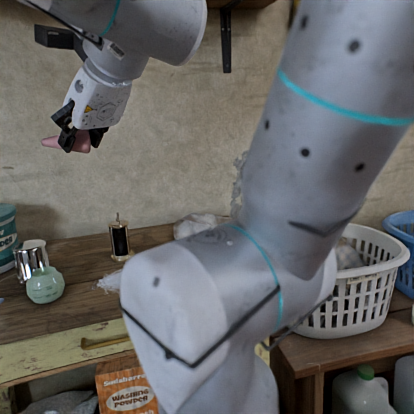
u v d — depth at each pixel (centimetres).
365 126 23.7
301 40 23.7
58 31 61.3
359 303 106.6
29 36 99.2
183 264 29.8
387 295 110.9
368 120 23.5
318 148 25.1
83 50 63.6
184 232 106.2
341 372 131.4
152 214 121.6
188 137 117.6
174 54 49.6
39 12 98.4
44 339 77.4
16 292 85.1
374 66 21.6
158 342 29.5
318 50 22.7
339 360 102.3
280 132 26.4
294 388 119.0
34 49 100.2
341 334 109.5
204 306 28.3
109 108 66.5
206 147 120.2
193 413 32.5
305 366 100.3
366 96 22.6
